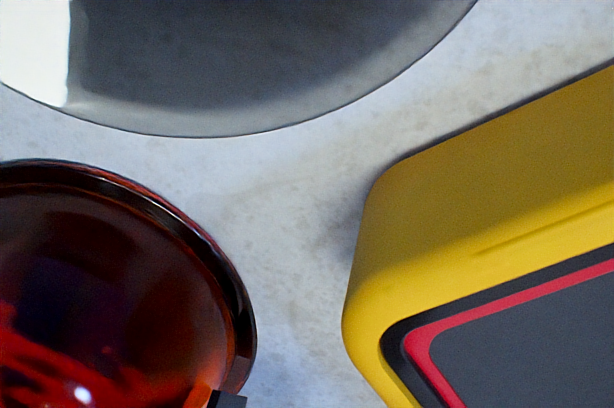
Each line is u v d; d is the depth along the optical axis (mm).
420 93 122
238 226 143
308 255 144
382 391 114
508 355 109
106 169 141
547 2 110
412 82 121
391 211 116
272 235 143
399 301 103
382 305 105
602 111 103
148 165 139
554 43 113
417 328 108
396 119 125
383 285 104
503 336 107
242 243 146
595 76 111
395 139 127
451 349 110
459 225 103
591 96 108
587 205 92
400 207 115
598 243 93
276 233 143
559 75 116
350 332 109
